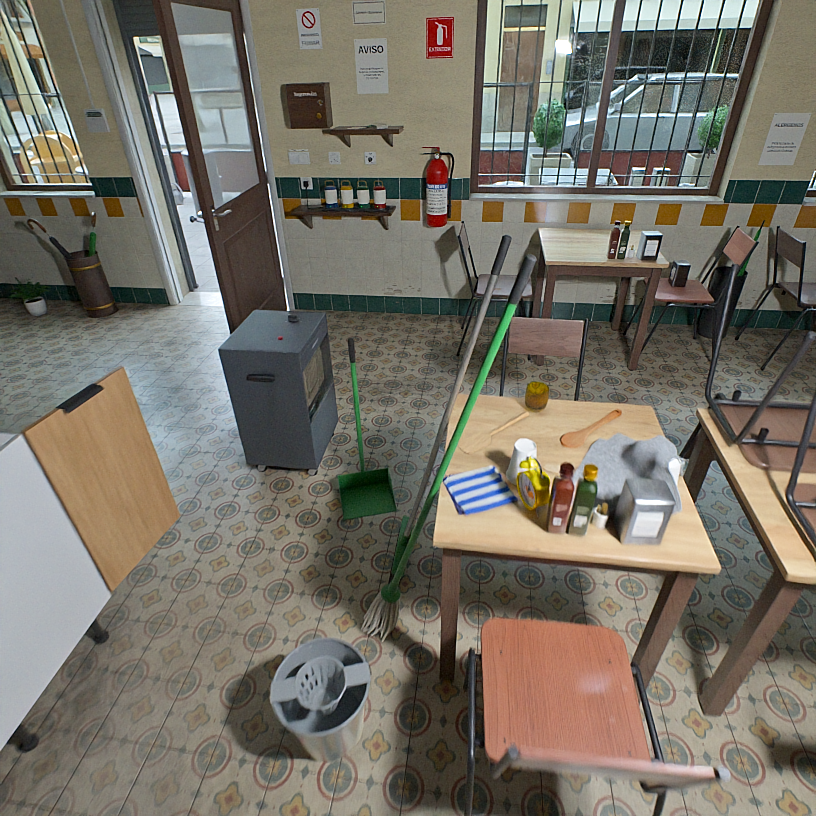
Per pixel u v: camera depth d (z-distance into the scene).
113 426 1.803
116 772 1.559
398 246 3.962
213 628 1.951
